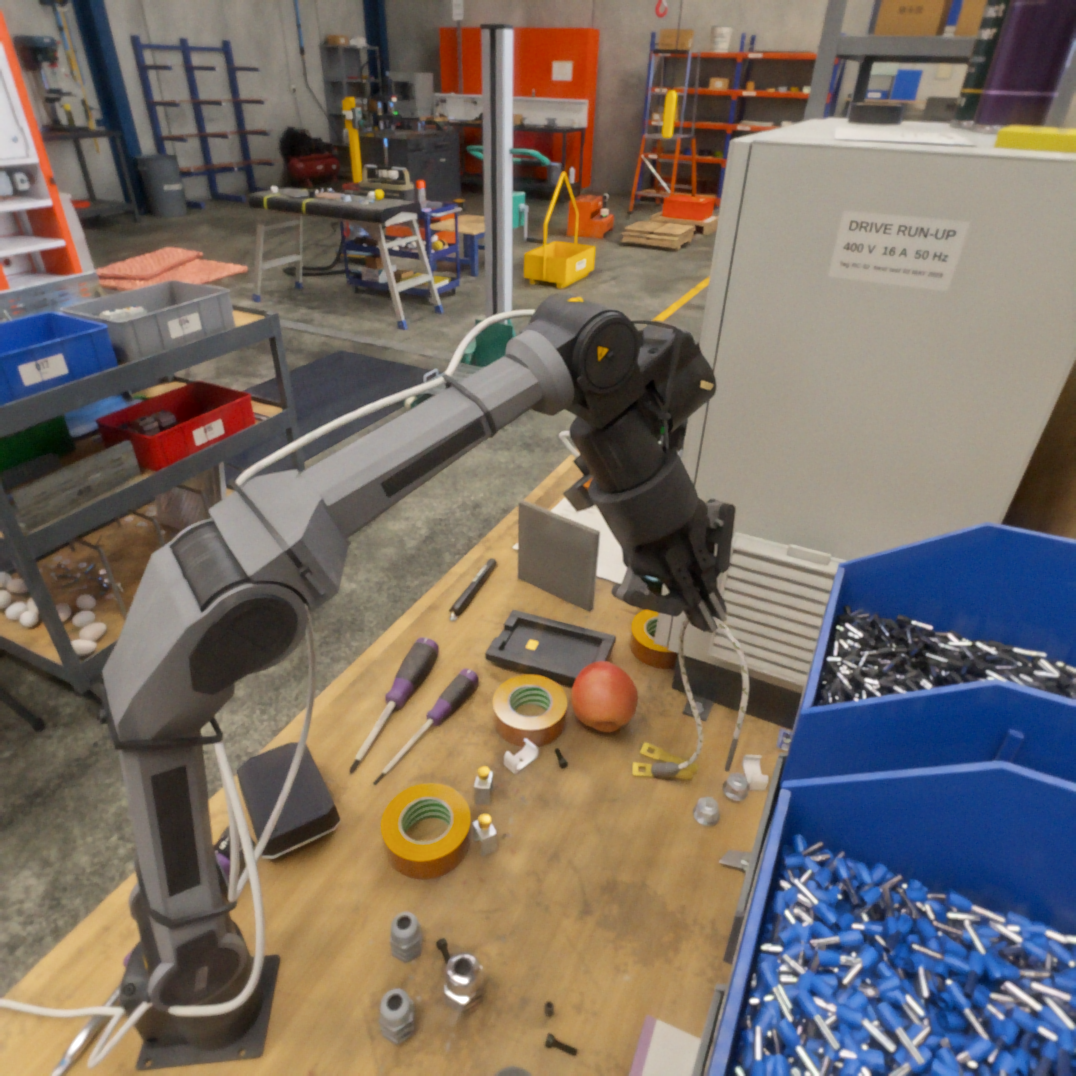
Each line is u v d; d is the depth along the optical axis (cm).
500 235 366.0
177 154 908.3
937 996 18.9
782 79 939.3
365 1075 55.4
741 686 85.8
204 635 37.0
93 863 165.4
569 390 45.4
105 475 184.3
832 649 30.8
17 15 718.6
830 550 71.0
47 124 768.3
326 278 622.4
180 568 39.8
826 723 24.8
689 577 58.4
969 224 53.3
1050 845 19.2
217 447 210.5
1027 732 21.6
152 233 765.7
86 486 180.3
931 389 59.9
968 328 56.6
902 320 58.4
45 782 183.5
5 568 257.9
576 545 99.0
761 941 20.6
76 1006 58.9
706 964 62.9
